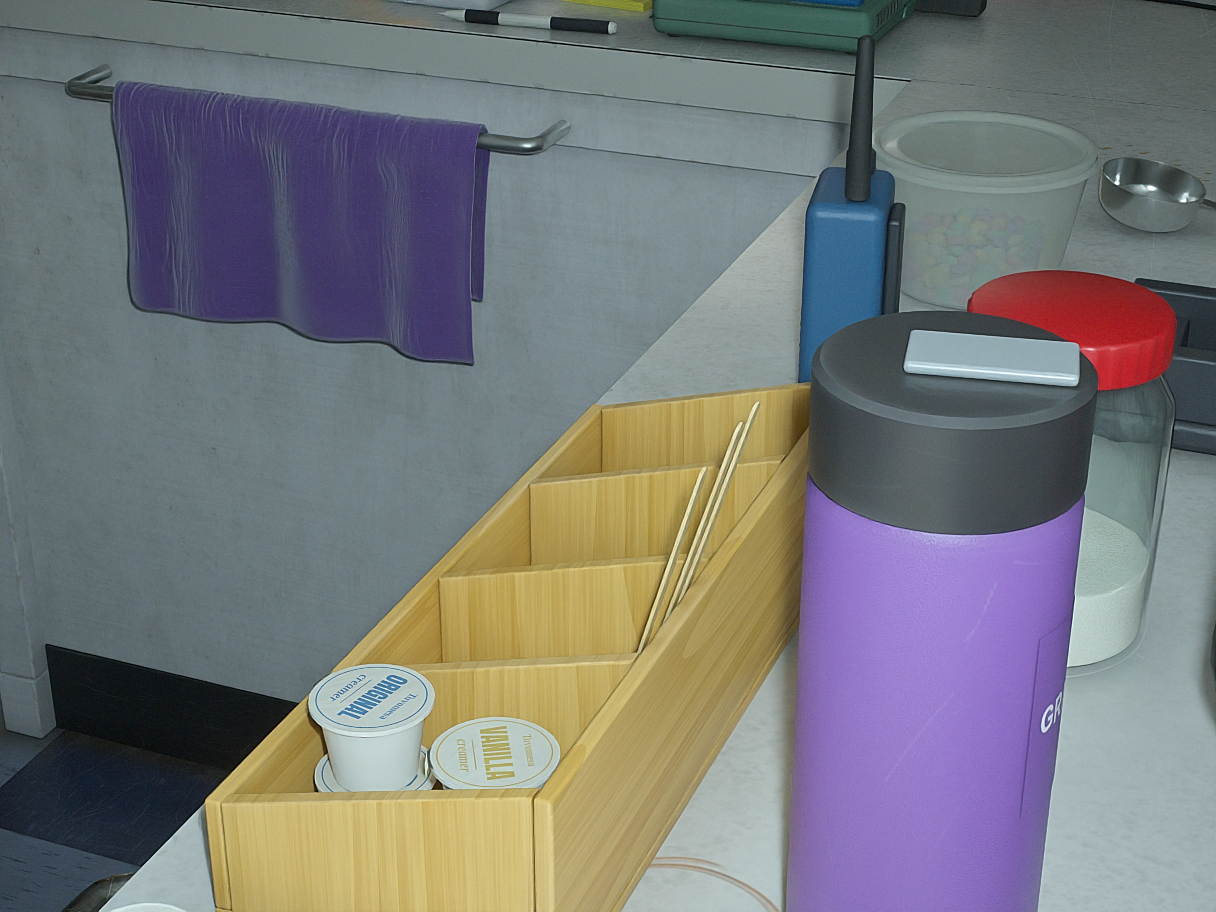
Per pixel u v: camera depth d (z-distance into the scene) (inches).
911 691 20.03
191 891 25.02
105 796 79.25
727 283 43.15
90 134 70.57
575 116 62.36
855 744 20.60
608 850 23.78
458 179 61.74
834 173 35.46
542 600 27.74
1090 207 47.45
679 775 26.00
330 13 63.59
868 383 19.43
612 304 65.55
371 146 62.37
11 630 80.85
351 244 64.04
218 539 76.03
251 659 77.91
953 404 19.01
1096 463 35.53
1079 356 19.78
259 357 71.80
